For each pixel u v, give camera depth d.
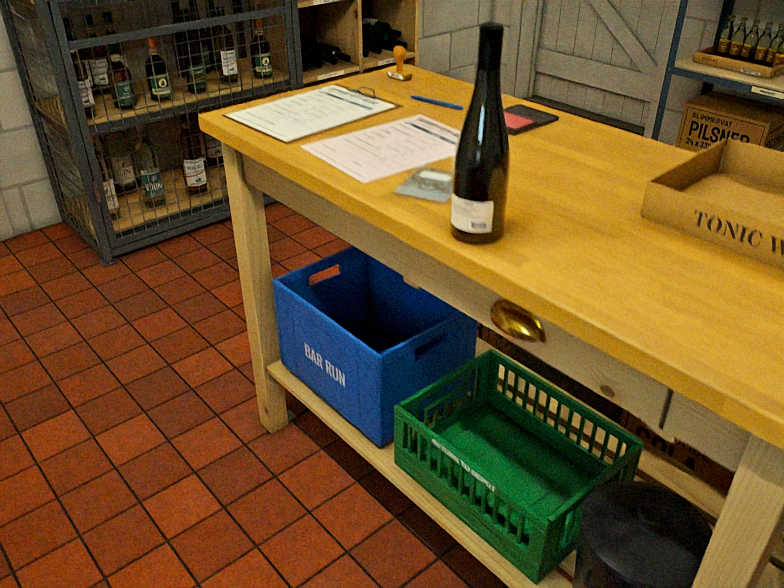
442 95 1.605
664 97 3.146
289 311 1.675
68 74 2.357
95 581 1.578
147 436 1.955
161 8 2.942
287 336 1.736
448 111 1.513
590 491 1.278
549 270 0.965
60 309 2.481
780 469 0.773
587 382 0.964
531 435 1.599
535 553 1.262
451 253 1.023
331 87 1.646
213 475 1.835
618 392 0.928
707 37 3.329
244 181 1.549
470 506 1.373
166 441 1.942
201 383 2.143
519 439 1.589
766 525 0.814
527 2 4.062
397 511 1.736
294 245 2.854
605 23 3.897
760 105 3.173
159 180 2.872
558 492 1.461
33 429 1.980
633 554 1.114
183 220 2.882
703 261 0.983
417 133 1.400
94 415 2.026
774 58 2.951
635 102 3.933
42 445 1.928
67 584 1.571
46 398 2.088
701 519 1.177
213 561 1.619
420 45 3.974
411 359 1.509
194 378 2.162
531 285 0.933
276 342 1.823
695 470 1.660
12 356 2.256
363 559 1.622
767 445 0.775
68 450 1.912
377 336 1.912
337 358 1.574
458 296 1.112
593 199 1.150
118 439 1.946
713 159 1.208
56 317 2.437
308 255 2.786
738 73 2.947
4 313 2.462
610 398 0.942
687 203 1.030
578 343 0.950
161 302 2.512
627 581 1.096
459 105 1.516
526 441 1.584
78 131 2.456
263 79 2.866
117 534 1.682
